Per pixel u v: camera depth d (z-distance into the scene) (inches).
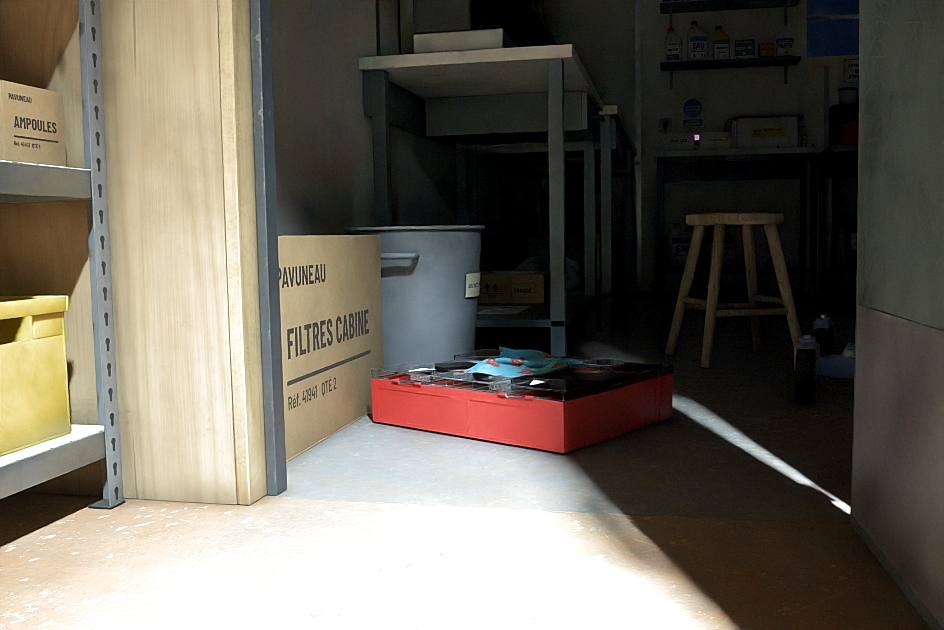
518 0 157.79
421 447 66.95
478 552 44.39
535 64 98.26
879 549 40.29
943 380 32.13
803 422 73.04
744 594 38.44
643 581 40.21
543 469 60.03
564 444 63.67
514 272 128.70
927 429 33.84
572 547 44.85
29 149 47.70
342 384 73.73
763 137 219.45
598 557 43.37
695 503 51.73
